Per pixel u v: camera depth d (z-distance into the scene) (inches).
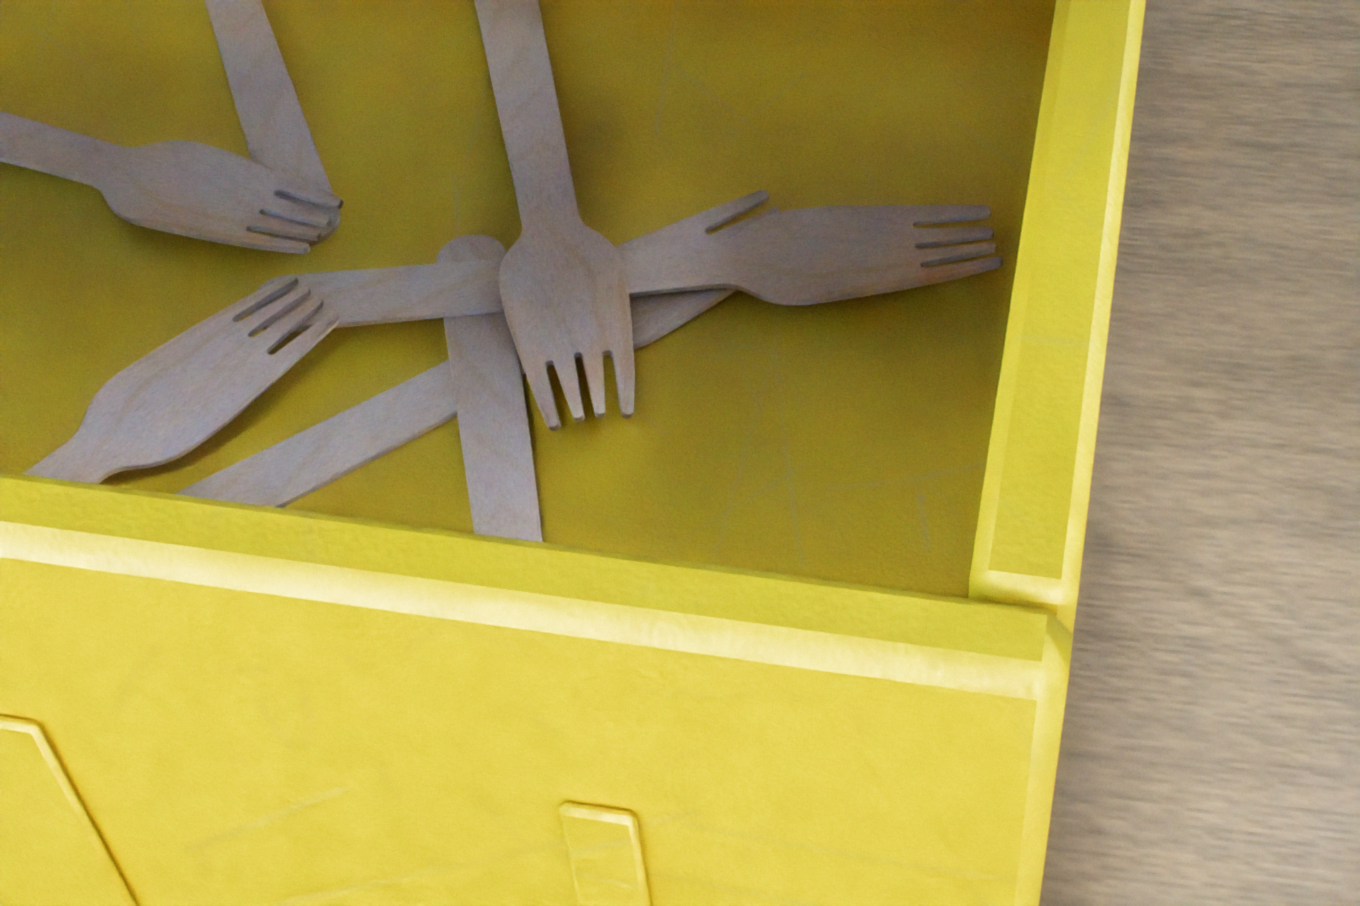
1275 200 20.14
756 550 17.15
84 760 11.74
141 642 10.63
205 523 10.17
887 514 17.28
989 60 20.39
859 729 9.90
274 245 19.27
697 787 10.61
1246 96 21.00
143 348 18.89
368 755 11.04
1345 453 18.32
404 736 10.81
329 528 10.10
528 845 11.44
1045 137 11.39
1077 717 16.95
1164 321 19.34
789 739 10.09
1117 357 19.12
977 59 20.41
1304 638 17.24
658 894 11.57
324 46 21.14
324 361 18.66
